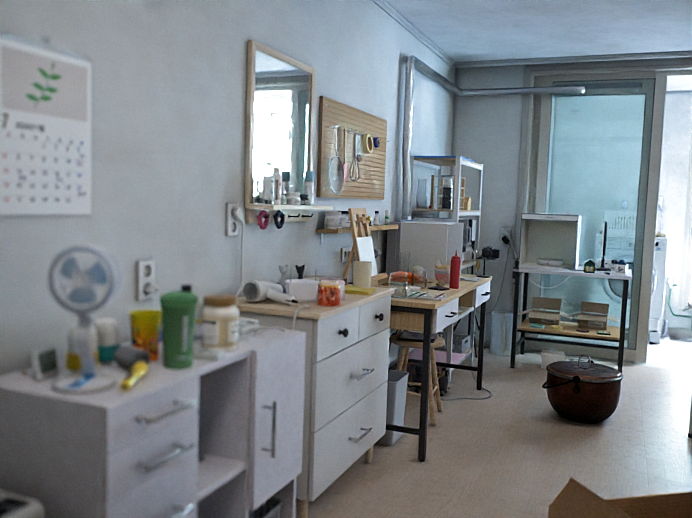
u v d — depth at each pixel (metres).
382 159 3.945
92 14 1.793
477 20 4.122
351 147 3.490
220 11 2.344
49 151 1.681
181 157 2.192
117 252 1.941
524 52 4.930
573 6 3.771
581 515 2.161
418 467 2.991
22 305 1.643
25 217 1.634
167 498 1.554
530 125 5.307
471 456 3.144
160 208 2.109
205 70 2.284
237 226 2.516
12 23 1.565
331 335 2.385
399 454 3.138
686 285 6.368
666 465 3.115
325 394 2.369
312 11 3.009
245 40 2.506
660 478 2.960
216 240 2.413
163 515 1.544
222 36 2.365
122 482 1.405
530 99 5.294
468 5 3.820
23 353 1.655
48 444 1.418
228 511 1.963
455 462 3.064
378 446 3.232
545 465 3.065
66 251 1.455
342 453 2.558
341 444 2.542
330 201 3.328
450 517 2.523
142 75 1.992
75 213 1.774
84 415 1.373
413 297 3.108
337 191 3.356
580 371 3.696
